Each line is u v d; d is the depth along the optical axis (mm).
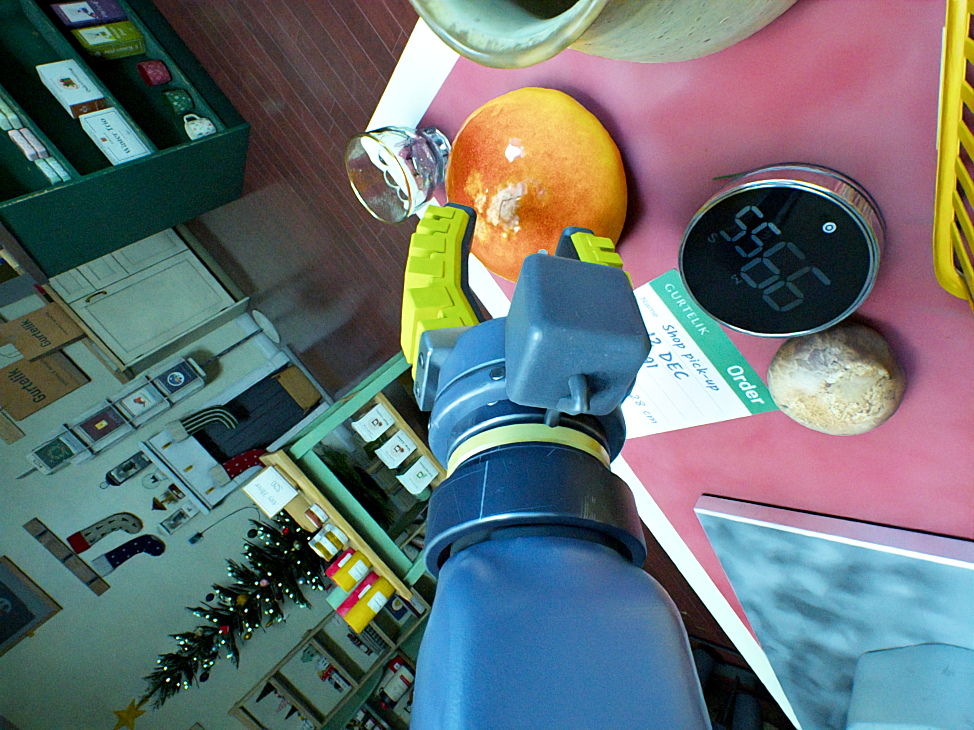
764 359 224
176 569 3037
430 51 239
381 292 1996
